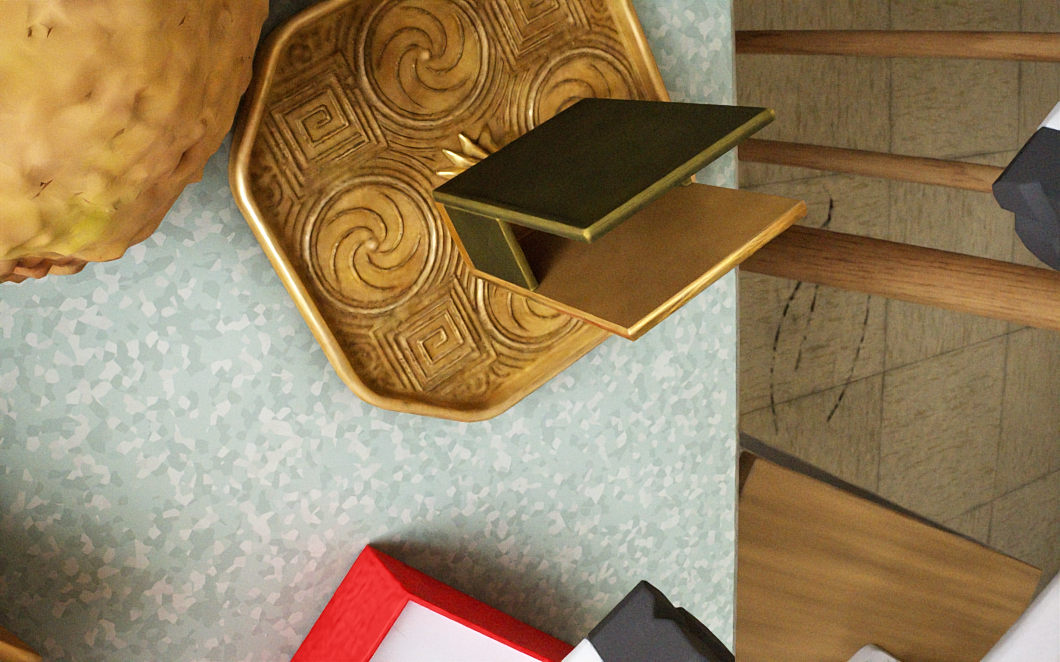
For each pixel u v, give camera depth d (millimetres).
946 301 493
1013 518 1730
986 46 458
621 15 257
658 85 263
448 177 246
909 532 688
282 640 258
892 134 1376
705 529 322
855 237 545
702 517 321
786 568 632
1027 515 1752
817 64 1284
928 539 702
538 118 254
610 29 259
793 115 1281
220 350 235
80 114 115
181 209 224
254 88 215
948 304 494
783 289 1333
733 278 306
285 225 229
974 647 767
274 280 238
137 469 231
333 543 260
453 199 208
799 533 631
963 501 1638
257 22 147
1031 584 790
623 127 202
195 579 243
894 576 691
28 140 113
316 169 229
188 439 236
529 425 281
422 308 249
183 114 130
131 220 139
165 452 233
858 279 534
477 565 283
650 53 260
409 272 246
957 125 1441
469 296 255
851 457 1470
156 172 133
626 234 206
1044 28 1503
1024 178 116
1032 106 1523
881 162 520
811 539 638
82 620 231
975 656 771
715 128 181
